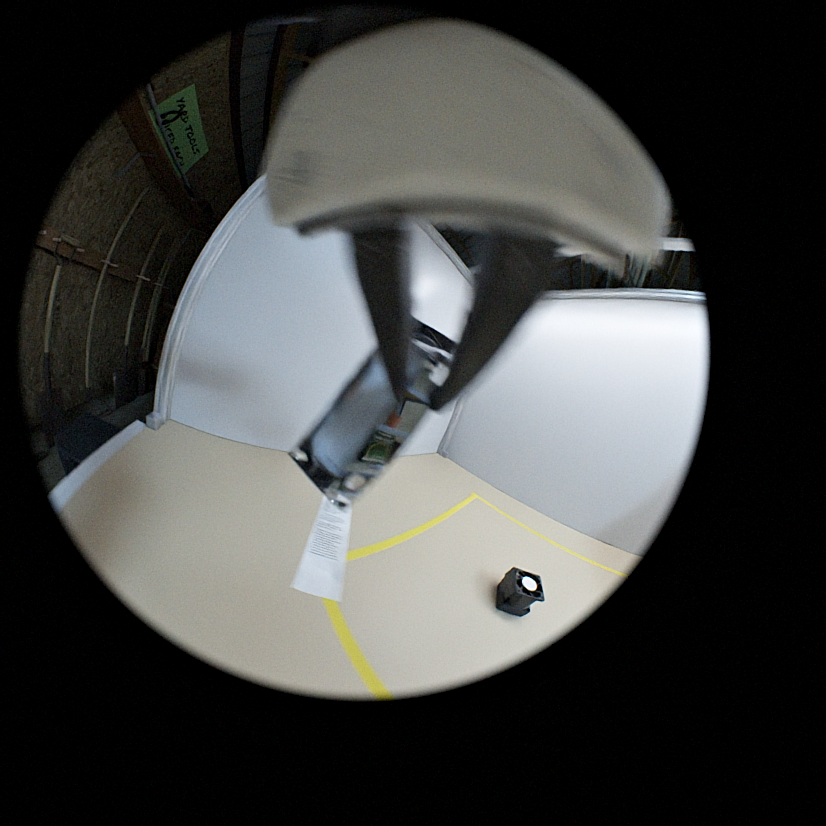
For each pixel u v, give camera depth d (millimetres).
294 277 337
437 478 450
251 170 1172
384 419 73
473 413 643
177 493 107
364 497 296
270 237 296
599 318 254
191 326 241
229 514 135
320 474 98
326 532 179
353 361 429
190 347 243
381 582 105
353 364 430
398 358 66
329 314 386
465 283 665
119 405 425
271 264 308
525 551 115
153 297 705
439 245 547
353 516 232
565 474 231
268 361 330
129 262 399
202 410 261
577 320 338
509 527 205
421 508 291
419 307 525
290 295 338
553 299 437
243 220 258
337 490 66
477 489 401
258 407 325
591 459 176
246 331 302
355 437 112
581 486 164
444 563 137
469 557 142
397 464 494
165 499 85
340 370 414
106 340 361
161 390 196
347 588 90
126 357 507
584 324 310
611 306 206
